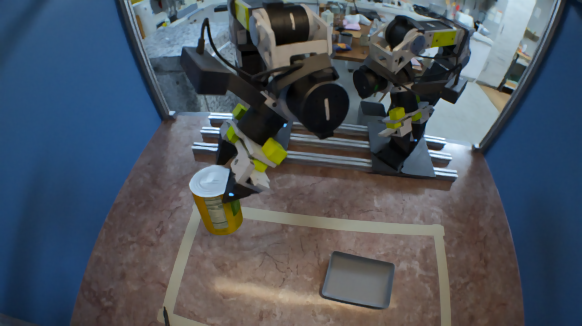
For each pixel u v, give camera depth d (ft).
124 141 2.162
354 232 1.935
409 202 2.112
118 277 1.560
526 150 1.684
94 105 1.625
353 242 1.878
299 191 2.197
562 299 0.797
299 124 2.650
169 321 1.396
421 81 1.786
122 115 2.063
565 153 1.105
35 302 0.814
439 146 2.563
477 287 1.510
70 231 1.404
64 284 1.217
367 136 2.645
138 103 2.300
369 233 1.925
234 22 1.239
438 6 7.429
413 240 1.864
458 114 7.467
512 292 1.394
